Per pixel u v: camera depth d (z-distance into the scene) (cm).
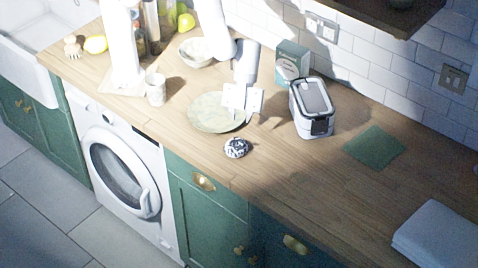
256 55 198.0
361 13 174.7
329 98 210.0
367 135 211.7
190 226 247.5
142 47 240.4
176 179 229.4
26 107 294.5
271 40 243.3
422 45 196.7
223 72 236.9
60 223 302.1
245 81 198.8
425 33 193.1
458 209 190.0
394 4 173.4
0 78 298.8
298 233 188.9
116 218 303.5
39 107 285.6
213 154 207.7
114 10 210.1
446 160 203.9
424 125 215.2
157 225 273.5
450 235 175.4
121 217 299.4
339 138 211.7
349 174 200.5
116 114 236.2
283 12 230.2
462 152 206.2
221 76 235.3
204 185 212.7
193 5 264.0
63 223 302.1
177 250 274.9
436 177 198.9
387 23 170.9
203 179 213.0
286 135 213.2
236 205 209.6
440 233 175.7
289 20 230.2
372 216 188.8
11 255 289.9
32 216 305.3
